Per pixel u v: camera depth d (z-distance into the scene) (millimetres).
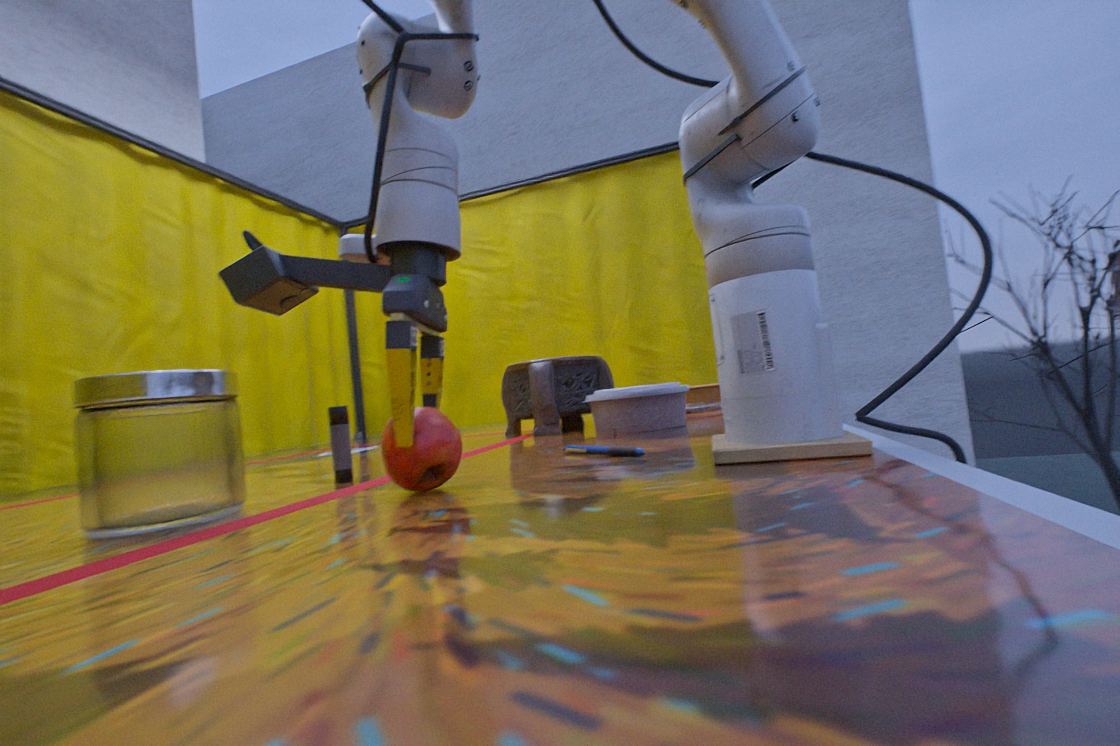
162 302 1161
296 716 121
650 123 2082
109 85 1190
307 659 150
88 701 139
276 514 400
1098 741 88
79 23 1144
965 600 143
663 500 307
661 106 2069
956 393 1757
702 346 1422
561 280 1550
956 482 276
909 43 1809
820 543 203
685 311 1430
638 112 2097
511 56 2270
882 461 355
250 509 439
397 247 427
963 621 132
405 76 426
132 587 243
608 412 810
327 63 2574
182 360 1178
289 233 1540
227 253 1338
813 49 1902
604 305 1505
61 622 205
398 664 141
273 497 498
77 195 1023
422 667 138
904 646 124
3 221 908
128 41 1243
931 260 1783
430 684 129
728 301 433
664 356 1459
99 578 266
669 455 497
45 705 139
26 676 159
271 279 413
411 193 414
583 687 121
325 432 1604
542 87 2225
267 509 430
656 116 2075
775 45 400
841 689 110
